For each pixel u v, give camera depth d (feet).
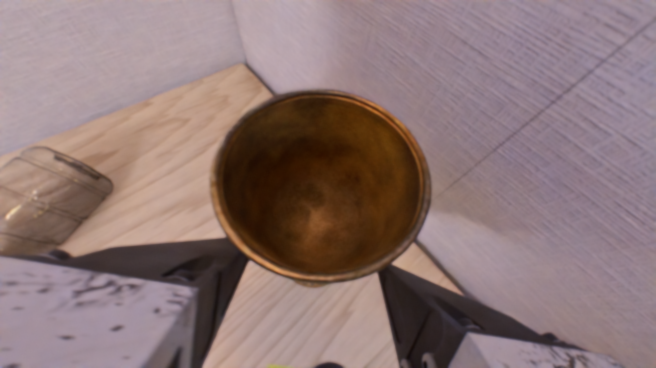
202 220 0.700
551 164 0.351
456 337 0.194
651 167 0.272
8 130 0.727
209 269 0.207
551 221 0.398
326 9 0.529
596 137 0.295
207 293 0.184
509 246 0.497
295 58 0.746
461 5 0.328
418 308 0.255
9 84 0.660
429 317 0.238
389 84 0.507
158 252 0.220
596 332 0.449
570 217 0.371
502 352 0.174
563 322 0.497
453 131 0.449
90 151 0.769
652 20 0.219
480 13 0.317
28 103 0.713
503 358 0.169
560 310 0.486
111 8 0.684
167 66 0.890
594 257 0.376
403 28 0.413
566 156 0.330
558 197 0.368
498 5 0.298
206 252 0.249
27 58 0.648
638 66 0.240
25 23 0.603
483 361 0.165
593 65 0.264
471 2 0.318
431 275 0.690
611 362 0.192
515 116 0.352
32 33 0.622
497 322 0.231
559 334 0.524
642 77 0.242
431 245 0.732
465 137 0.436
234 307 0.604
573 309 0.460
